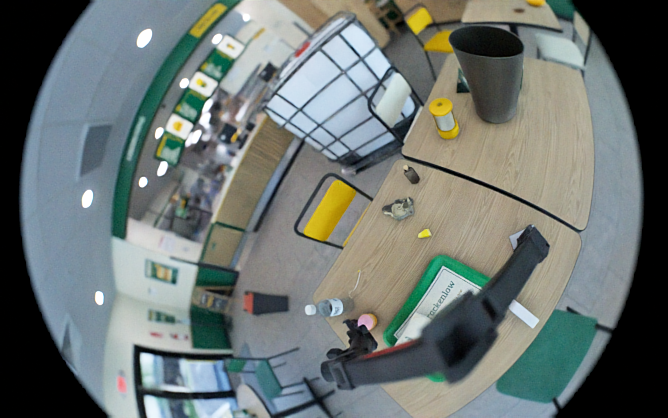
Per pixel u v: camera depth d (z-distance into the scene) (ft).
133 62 2.177
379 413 2.316
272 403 4.445
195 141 29.377
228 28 7.817
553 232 0.732
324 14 5.527
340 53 2.739
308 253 6.513
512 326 0.735
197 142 30.466
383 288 1.791
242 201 9.135
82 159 1.643
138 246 5.991
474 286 1.152
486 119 1.459
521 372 0.613
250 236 11.073
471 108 1.660
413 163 2.085
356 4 5.741
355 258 2.205
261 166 8.985
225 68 9.621
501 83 0.879
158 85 4.349
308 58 2.715
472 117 1.632
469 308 0.506
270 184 9.726
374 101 3.742
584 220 0.463
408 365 0.470
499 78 0.847
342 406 2.980
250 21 10.296
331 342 4.356
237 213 9.229
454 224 1.510
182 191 19.492
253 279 8.922
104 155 2.868
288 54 13.951
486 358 0.750
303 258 6.609
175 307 8.259
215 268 9.370
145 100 4.237
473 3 1.730
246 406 2.341
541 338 0.678
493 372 0.617
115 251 4.943
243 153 8.095
